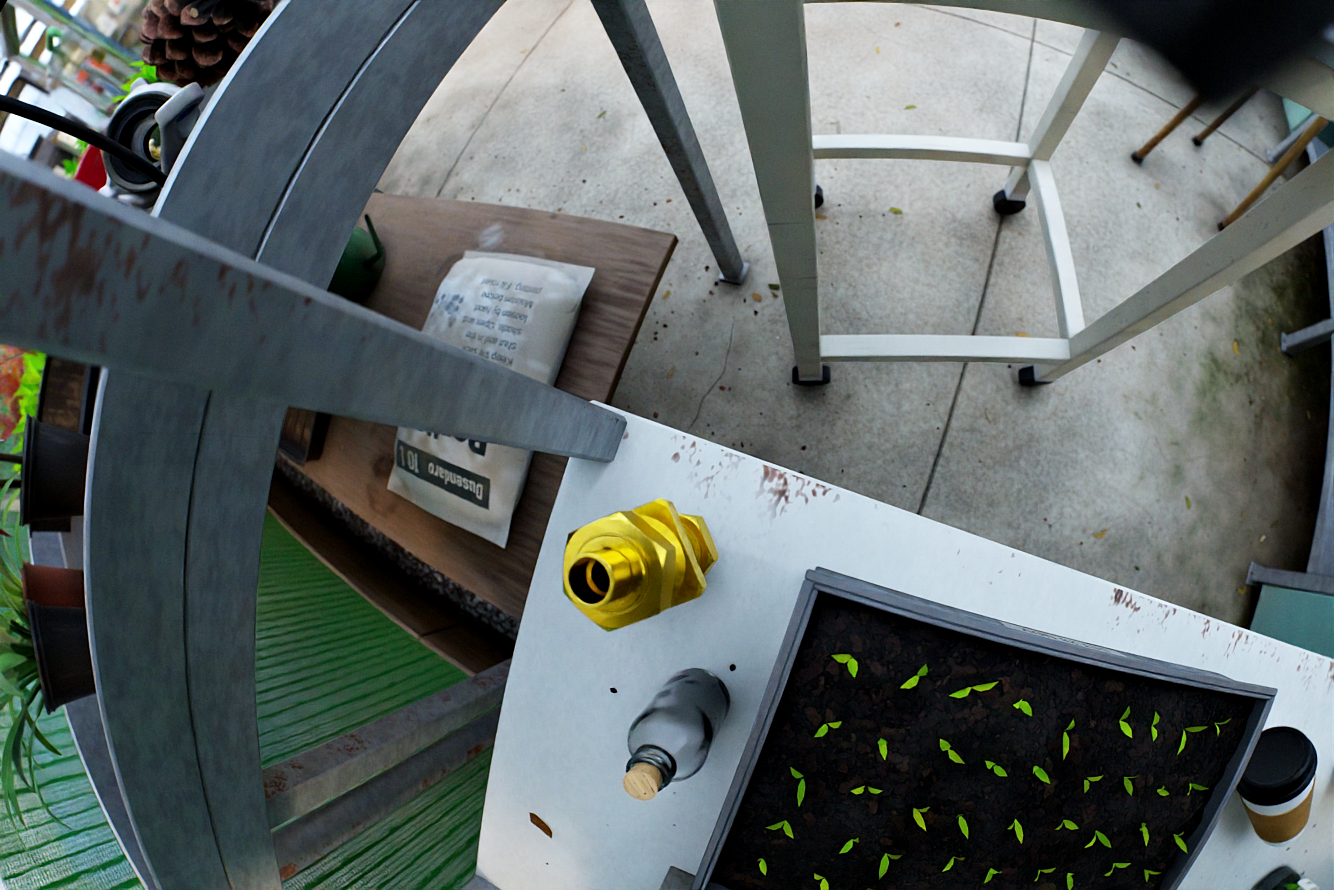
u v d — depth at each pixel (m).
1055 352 0.656
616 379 0.717
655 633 0.270
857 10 0.972
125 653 0.080
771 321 0.918
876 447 0.878
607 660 0.271
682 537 0.199
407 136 1.110
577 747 0.269
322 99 0.119
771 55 0.177
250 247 0.119
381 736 0.329
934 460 0.868
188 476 0.116
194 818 0.099
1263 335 0.795
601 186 0.990
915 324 0.889
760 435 0.902
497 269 0.663
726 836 0.202
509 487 0.660
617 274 0.722
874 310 0.899
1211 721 0.187
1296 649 0.217
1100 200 0.866
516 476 0.668
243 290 0.060
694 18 1.021
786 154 0.254
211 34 0.106
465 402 0.146
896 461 0.872
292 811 0.204
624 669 0.270
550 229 0.746
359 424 0.765
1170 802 0.184
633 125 0.999
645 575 0.168
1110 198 0.864
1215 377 0.807
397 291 0.781
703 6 1.024
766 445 0.899
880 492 0.871
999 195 0.836
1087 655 0.192
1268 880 0.183
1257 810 0.175
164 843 0.073
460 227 0.774
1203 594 0.775
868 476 0.875
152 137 0.165
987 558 0.254
